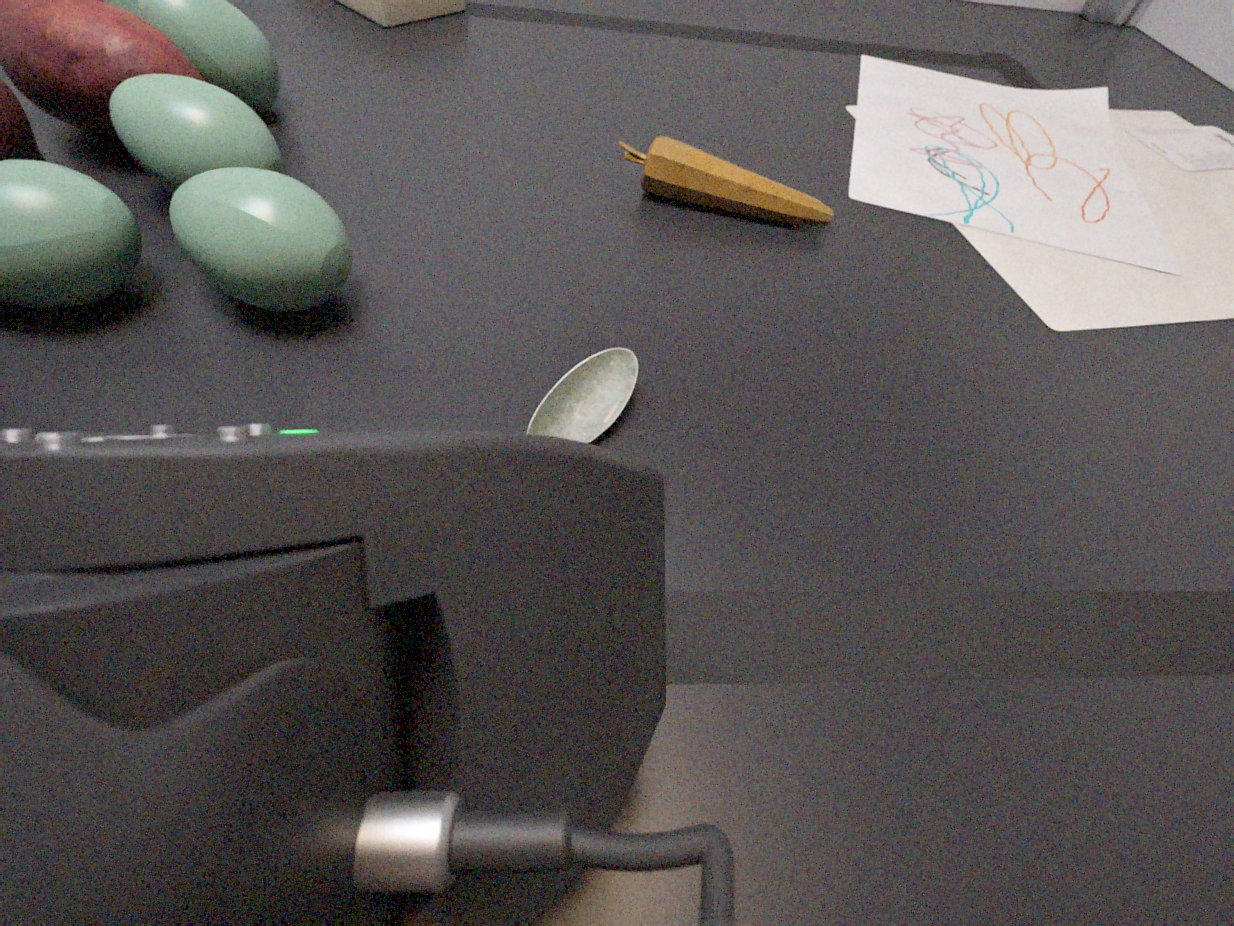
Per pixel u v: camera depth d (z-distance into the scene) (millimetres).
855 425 295
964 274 384
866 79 561
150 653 59
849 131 492
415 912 88
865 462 281
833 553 250
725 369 309
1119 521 276
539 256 350
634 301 334
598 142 438
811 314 343
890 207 424
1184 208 467
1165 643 240
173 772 51
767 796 193
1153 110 591
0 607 55
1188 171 511
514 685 97
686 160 377
